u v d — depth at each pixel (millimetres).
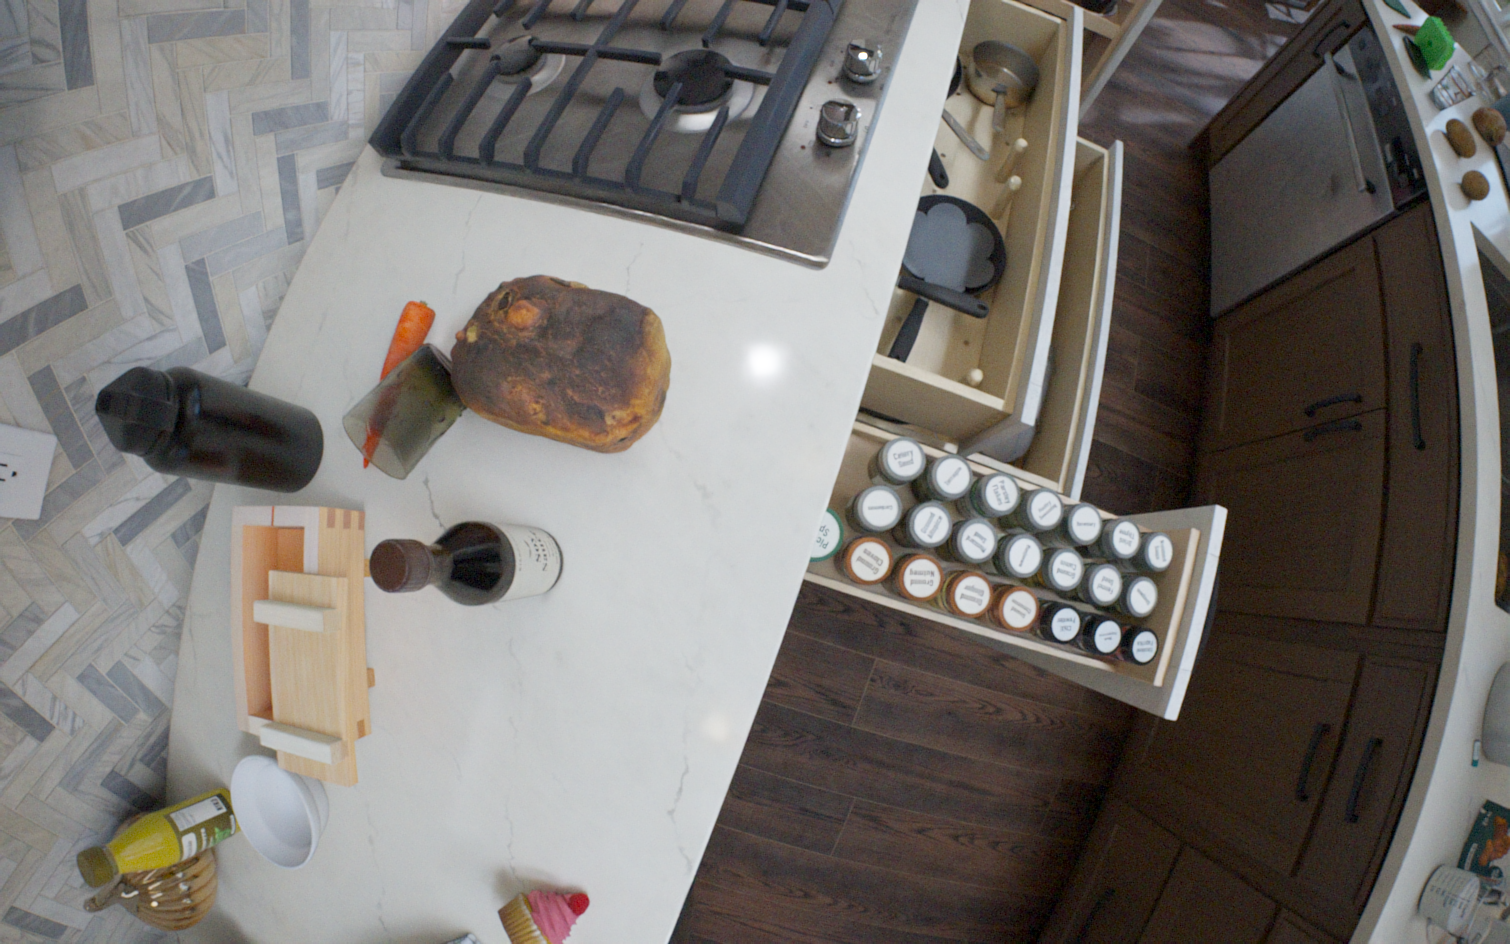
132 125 248
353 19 407
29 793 231
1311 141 892
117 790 342
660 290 480
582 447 446
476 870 410
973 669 1302
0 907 162
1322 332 860
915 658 1310
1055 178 752
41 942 195
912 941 1196
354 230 501
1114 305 1429
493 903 405
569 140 498
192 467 319
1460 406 482
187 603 446
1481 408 450
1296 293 947
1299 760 654
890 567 525
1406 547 567
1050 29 840
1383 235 681
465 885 407
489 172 495
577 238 489
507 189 492
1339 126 789
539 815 418
